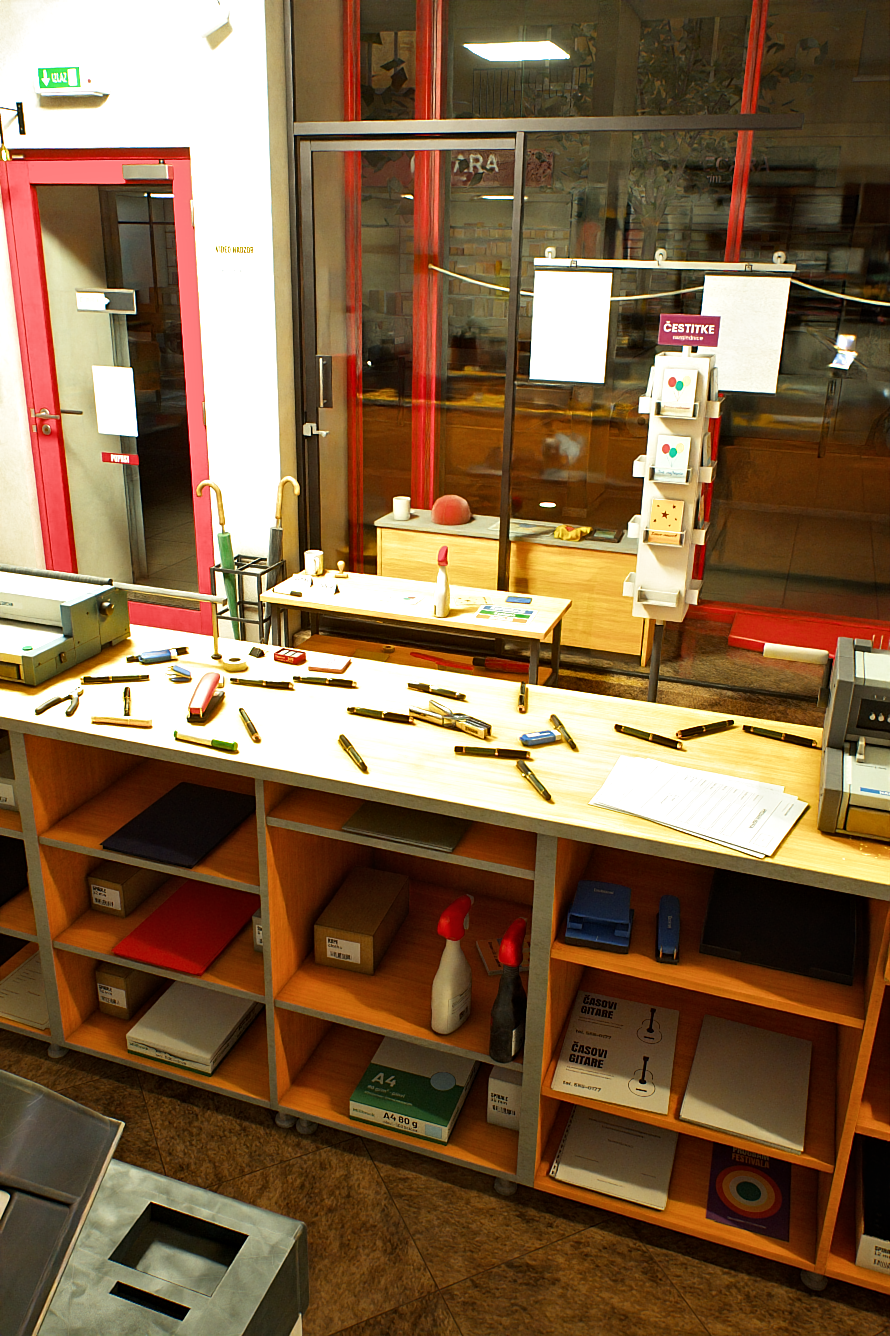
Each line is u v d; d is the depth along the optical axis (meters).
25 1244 0.568
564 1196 2.053
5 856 2.595
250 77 4.031
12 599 2.388
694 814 1.775
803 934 1.923
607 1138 2.156
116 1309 0.855
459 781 1.878
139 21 4.102
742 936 1.913
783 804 1.814
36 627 2.379
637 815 1.772
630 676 4.497
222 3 3.961
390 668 2.383
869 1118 1.797
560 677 4.504
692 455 3.621
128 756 2.481
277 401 4.448
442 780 1.880
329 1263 1.989
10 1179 0.550
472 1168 2.110
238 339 4.412
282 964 2.157
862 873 1.622
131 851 2.138
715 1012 2.193
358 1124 2.191
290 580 4.527
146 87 4.181
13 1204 0.554
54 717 2.096
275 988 2.142
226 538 4.472
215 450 4.626
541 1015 1.924
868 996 1.715
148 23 4.093
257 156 4.125
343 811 2.012
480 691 2.268
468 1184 2.166
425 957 2.279
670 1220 1.988
